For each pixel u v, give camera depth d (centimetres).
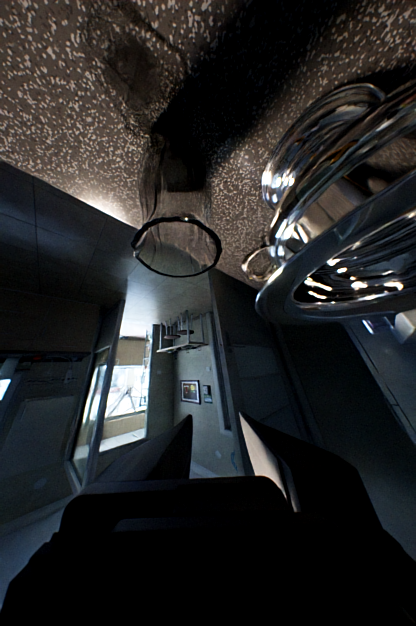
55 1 10.9
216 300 127.8
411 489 95.1
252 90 15.0
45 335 170.5
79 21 11.6
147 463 5.9
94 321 207.3
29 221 100.8
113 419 353.7
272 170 20.1
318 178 10.8
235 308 145.3
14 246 118.8
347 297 20.0
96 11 11.3
